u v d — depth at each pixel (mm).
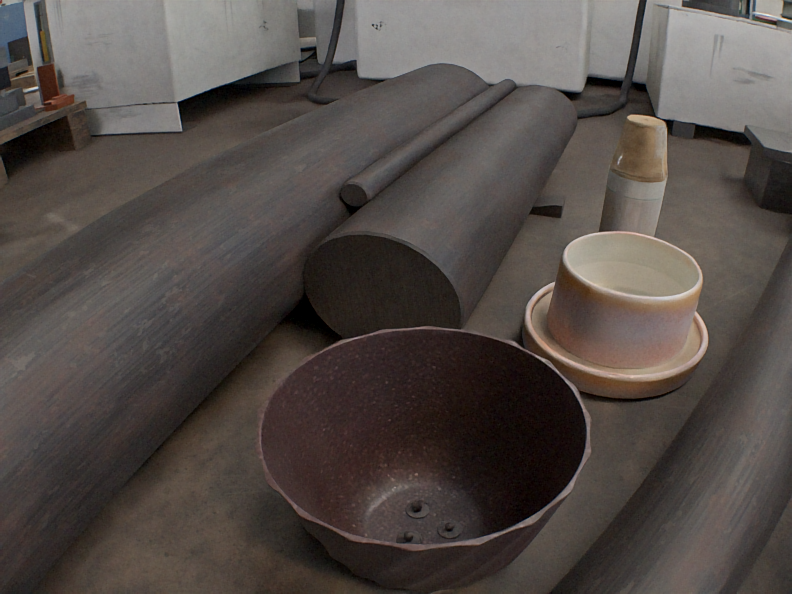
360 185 499
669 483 270
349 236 429
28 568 230
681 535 234
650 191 526
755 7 4265
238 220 413
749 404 292
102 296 312
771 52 914
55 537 253
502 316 551
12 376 251
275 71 1612
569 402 285
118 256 337
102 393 290
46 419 255
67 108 1096
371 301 465
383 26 1320
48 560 250
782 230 726
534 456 325
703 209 779
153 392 325
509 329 533
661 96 1073
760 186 796
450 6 1237
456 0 1222
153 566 310
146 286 336
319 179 498
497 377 332
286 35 1451
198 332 361
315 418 322
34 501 238
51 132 1155
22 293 289
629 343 430
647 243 493
